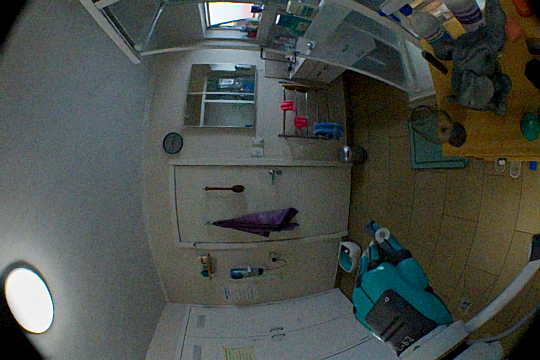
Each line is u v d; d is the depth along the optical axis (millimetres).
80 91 514
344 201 2008
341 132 1806
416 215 1084
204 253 1643
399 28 402
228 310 1600
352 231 1937
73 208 517
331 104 1936
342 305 1656
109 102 846
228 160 1679
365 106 1723
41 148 278
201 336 1110
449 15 299
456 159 750
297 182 1862
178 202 1583
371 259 94
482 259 432
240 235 1735
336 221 1992
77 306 281
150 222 1501
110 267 753
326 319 1452
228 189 1672
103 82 719
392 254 87
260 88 1742
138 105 1300
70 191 506
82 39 363
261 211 1781
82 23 294
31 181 209
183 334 1066
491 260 360
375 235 105
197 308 1535
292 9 489
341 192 1994
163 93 1503
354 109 1926
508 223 308
